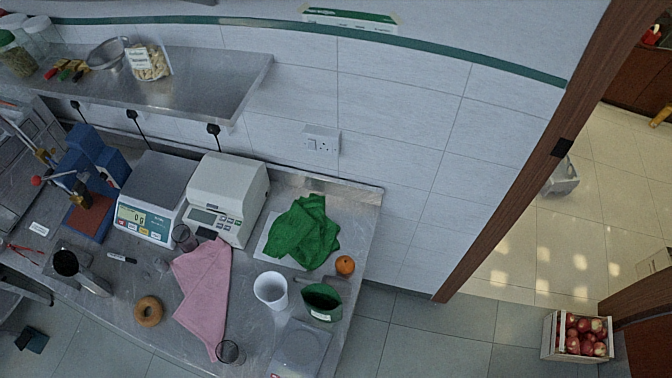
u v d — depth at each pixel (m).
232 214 1.076
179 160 1.201
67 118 1.415
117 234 1.155
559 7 0.546
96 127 1.350
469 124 0.862
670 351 1.224
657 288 1.368
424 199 1.176
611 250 2.045
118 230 1.165
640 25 0.503
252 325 0.999
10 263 1.068
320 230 1.151
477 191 1.064
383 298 1.944
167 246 1.101
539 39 0.618
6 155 1.057
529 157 0.879
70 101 1.174
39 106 1.151
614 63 0.576
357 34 0.744
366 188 1.166
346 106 0.934
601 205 2.250
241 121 1.102
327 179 1.186
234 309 1.025
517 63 0.684
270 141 1.147
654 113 2.758
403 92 0.843
